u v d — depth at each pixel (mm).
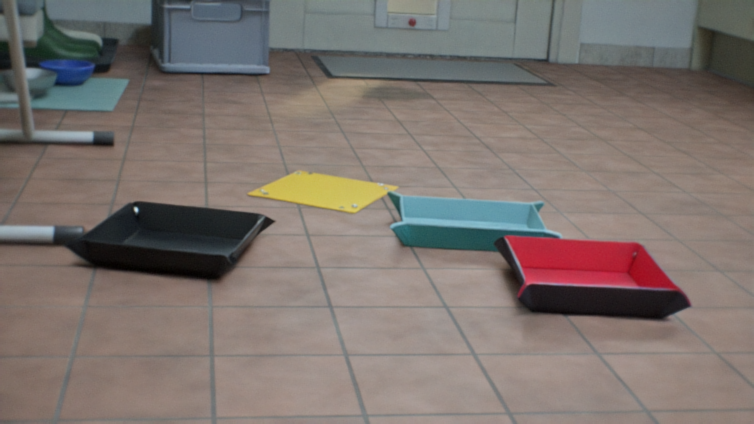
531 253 1579
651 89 3291
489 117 2691
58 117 2369
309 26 3566
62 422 1050
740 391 1221
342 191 1922
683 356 1307
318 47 3590
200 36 3001
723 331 1395
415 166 2148
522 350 1293
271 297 1407
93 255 1461
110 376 1154
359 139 2352
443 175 2092
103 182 1887
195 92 2759
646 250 1555
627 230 1811
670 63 3791
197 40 3002
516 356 1275
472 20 3660
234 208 1786
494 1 3654
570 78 3399
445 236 1640
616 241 1588
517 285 1513
